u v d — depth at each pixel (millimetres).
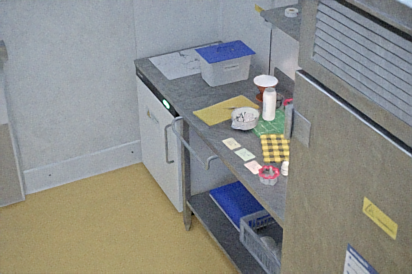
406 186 1461
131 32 4240
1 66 3936
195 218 4216
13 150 4152
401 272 1560
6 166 4184
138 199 4388
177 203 4127
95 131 4486
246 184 3048
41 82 4129
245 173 3093
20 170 4344
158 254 3943
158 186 4505
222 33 4528
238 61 3841
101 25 4123
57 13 3956
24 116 4191
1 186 4240
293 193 1945
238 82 3915
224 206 3882
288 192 1972
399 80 1402
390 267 1595
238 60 3837
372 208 1599
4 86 4006
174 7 4293
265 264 3448
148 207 4316
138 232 4112
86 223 4191
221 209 3848
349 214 1699
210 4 4404
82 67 4205
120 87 4404
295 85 1781
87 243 4034
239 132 3393
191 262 3883
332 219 1781
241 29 4264
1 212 4297
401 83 1396
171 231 4115
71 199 4399
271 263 3380
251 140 3329
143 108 4275
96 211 4290
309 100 1735
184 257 3919
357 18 1474
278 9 3501
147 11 4219
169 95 3795
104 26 4135
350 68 1547
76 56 4149
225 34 4495
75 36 4080
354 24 1491
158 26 4308
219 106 3612
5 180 4231
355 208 1667
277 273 3340
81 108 4349
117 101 4447
